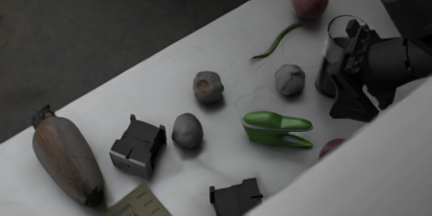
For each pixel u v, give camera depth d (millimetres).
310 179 230
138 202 767
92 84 1947
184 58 904
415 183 229
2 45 2032
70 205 763
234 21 948
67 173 722
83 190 720
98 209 761
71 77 1961
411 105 250
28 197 768
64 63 1994
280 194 226
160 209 762
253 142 823
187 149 814
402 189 228
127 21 2105
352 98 702
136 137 773
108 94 864
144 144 767
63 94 1922
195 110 851
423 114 248
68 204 764
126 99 859
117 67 1988
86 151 747
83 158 735
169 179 788
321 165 233
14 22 2098
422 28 582
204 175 792
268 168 800
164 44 2047
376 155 236
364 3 978
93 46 2038
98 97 861
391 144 239
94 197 724
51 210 758
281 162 806
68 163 725
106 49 2031
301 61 905
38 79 1955
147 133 777
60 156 728
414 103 251
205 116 845
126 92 866
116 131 829
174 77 883
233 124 839
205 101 837
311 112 852
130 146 765
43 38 2056
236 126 837
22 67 1982
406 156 236
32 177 785
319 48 920
